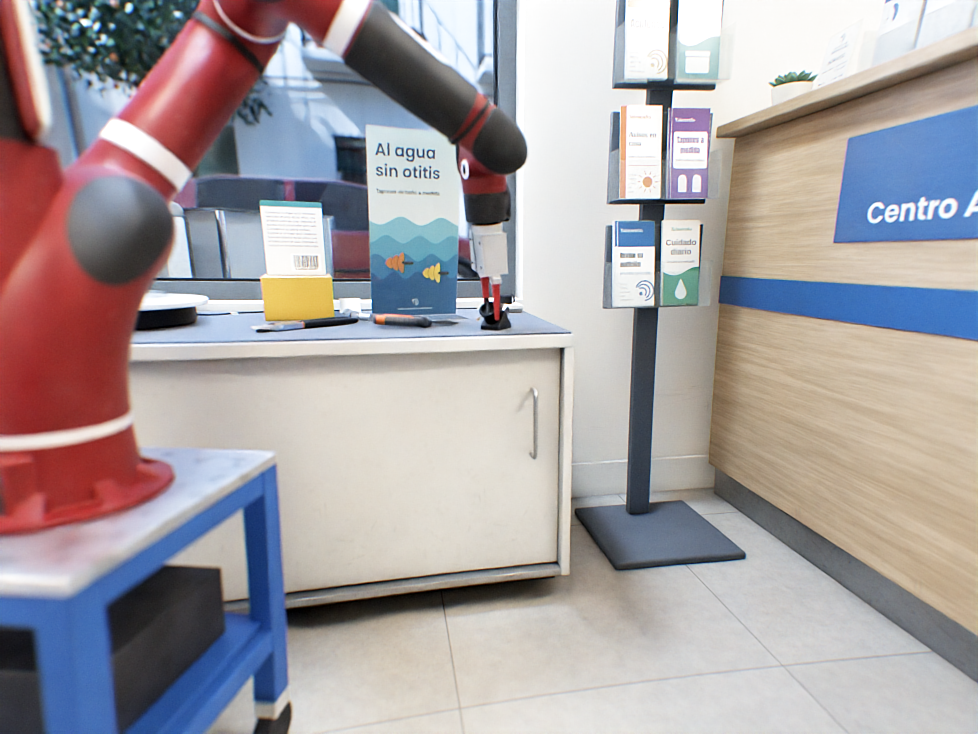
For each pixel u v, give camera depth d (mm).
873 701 1076
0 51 641
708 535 1597
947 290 1106
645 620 1271
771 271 1565
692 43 1455
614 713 1028
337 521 1211
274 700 934
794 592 1385
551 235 1713
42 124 598
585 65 1645
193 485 776
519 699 1056
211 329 1237
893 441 1228
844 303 1328
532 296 1736
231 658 846
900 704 1073
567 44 1627
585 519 1681
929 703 1079
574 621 1265
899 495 1222
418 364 1182
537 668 1129
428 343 1149
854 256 1305
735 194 1710
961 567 1113
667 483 1927
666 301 1558
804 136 1446
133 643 722
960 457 1100
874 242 1256
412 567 1261
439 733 988
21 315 656
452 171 1393
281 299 1379
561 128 1663
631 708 1039
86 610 590
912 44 1240
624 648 1185
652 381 1648
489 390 1220
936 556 1156
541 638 1211
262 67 972
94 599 598
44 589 572
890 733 1012
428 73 894
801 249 1458
